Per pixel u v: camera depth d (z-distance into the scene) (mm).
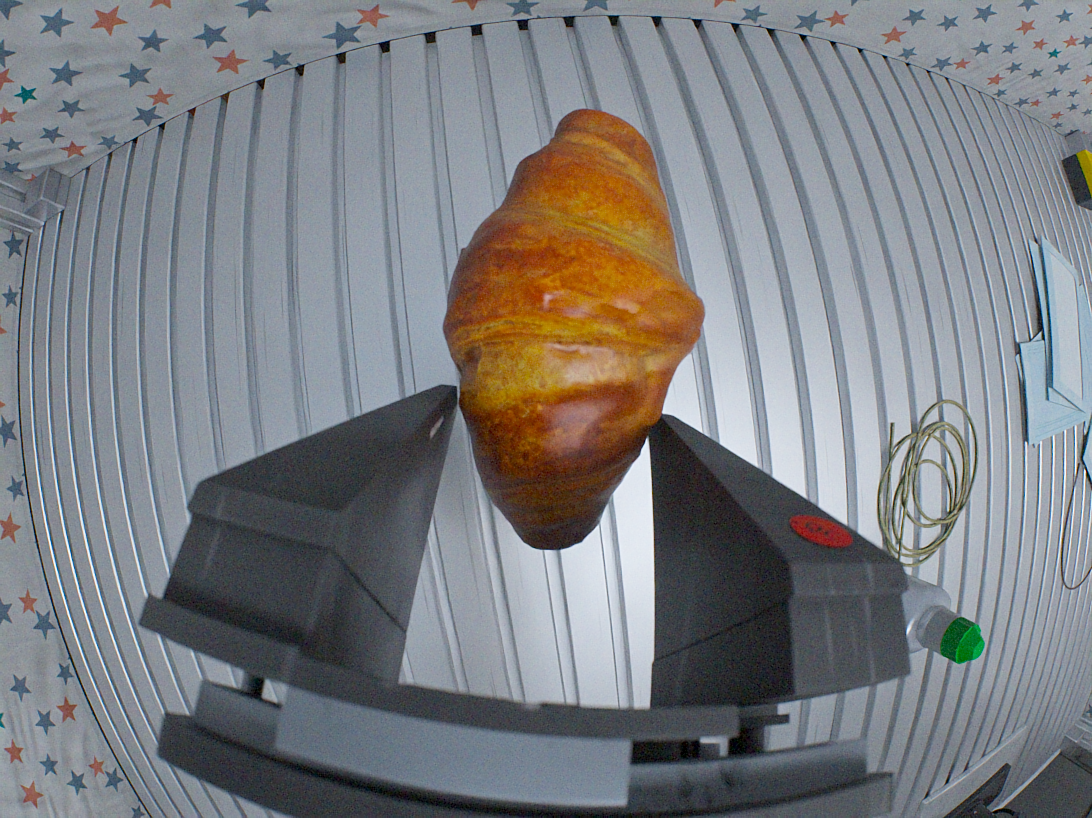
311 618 52
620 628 289
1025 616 279
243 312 278
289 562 56
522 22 444
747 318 282
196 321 276
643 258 115
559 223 119
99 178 276
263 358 277
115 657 275
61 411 276
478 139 277
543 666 277
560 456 124
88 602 275
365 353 277
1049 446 279
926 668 283
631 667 277
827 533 69
